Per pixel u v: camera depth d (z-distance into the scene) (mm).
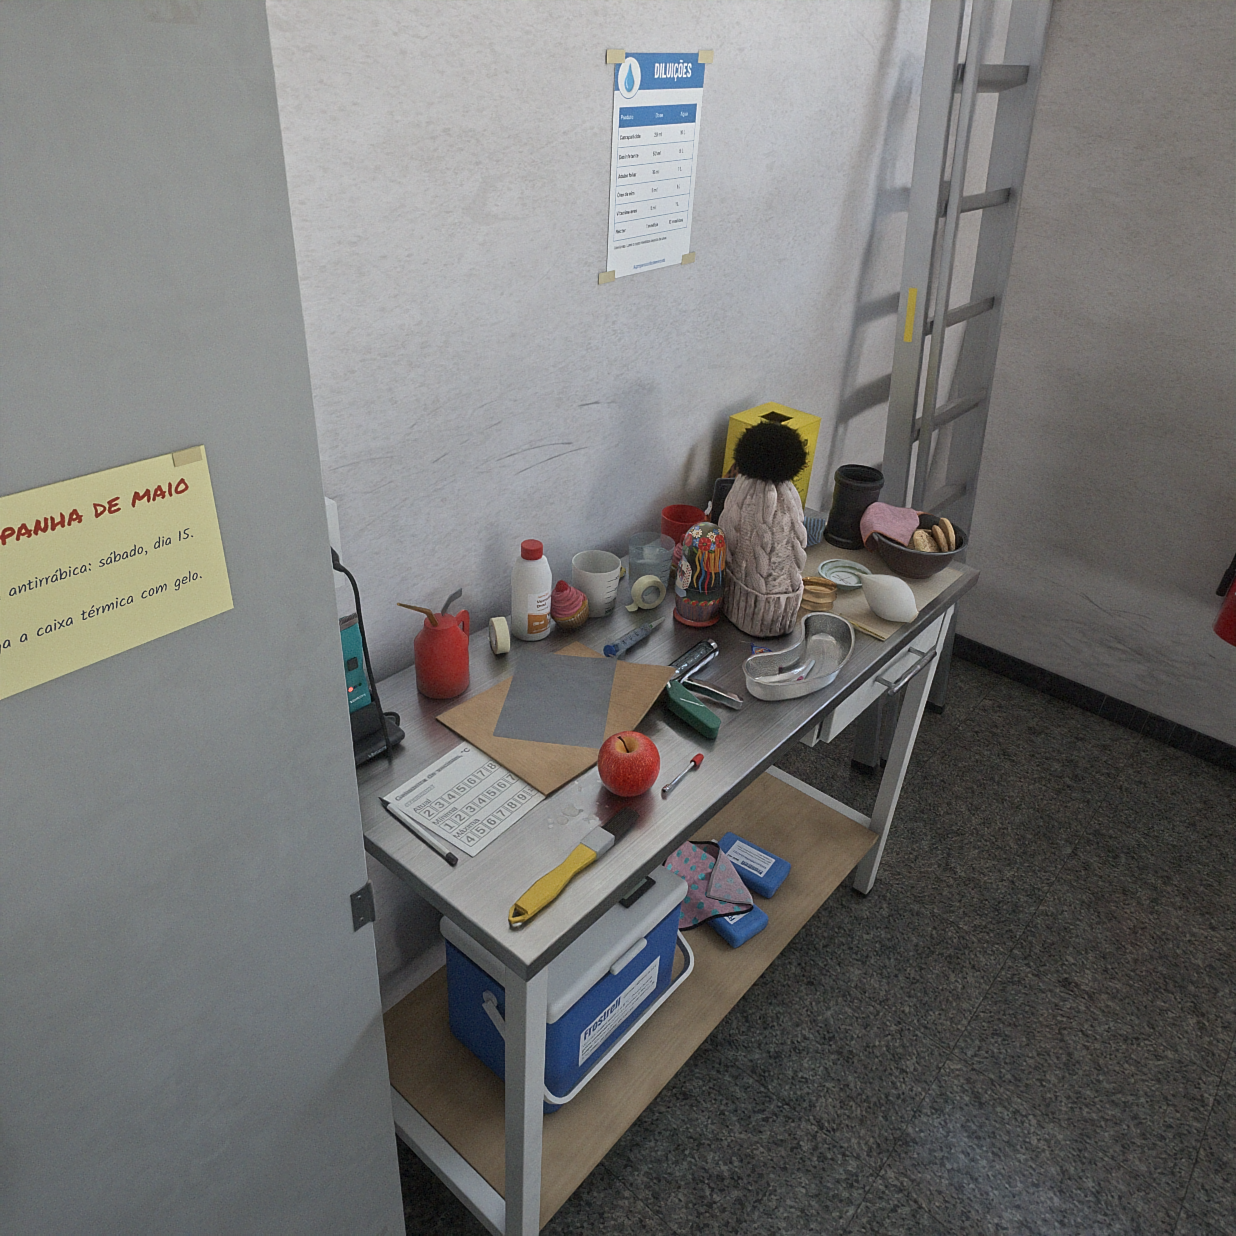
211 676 668
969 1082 1822
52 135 473
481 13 1111
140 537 586
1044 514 2752
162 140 512
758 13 1489
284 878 804
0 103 453
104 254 511
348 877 868
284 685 722
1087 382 2548
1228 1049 1921
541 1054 1133
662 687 1309
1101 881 2287
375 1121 1071
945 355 2660
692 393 1755
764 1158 1676
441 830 1118
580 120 1290
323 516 689
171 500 592
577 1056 1492
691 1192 1620
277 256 586
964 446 2459
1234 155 2177
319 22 972
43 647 566
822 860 2016
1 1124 680
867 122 1862
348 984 932
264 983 836
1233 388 2342
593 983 1431
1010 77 1984
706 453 1875
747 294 1769
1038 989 2013
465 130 1155
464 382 1309
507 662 1422
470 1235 1544
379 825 1121
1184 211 2274
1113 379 2505
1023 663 2954
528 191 1267
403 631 1406
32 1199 729
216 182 542
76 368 522
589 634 1501
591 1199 1601
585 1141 1481
